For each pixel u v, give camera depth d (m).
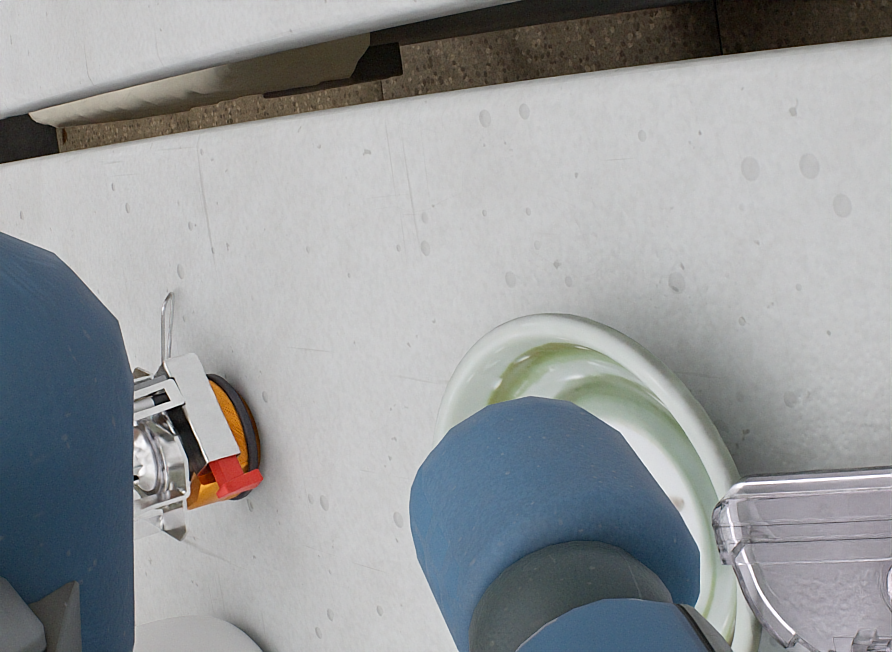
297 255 0.402
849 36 1.107
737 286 0.278
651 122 0.287
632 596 0.121
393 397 0.379
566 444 0.136
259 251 0.418
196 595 0.502
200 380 0.432
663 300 0.295
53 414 0.074
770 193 0.267
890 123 0.242
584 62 1.350
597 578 0.122
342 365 0.395
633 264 0.299
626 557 0.126
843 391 0.262
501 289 0.335
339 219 0.382
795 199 0.262
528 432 0.139
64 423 0.075
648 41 1.280
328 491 0.414
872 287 0.252
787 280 0.268
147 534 0.441
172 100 0.779
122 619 0.084
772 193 0.266
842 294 0.258
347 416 0.398
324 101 1.704
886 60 0.240
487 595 0.126
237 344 0.440
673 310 0.293
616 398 0.298
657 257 0.294
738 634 0.263
